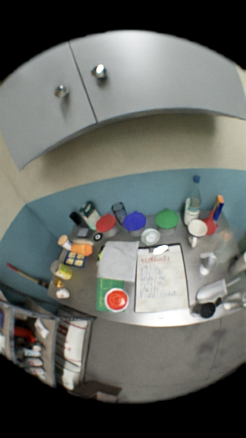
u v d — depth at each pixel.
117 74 0.099
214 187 0.507
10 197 0.636
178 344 0.556
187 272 0.424
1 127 0.126
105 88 0.127
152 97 0.139
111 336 0.758
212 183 0.494
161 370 0.335
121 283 0.463
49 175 0.574
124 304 0.368
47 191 0.675
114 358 0.537
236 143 0.298
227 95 0.075
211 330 0.538
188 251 0.489
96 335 0.772
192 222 0.479
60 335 0.572
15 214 0.694
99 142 0.430
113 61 0.068
